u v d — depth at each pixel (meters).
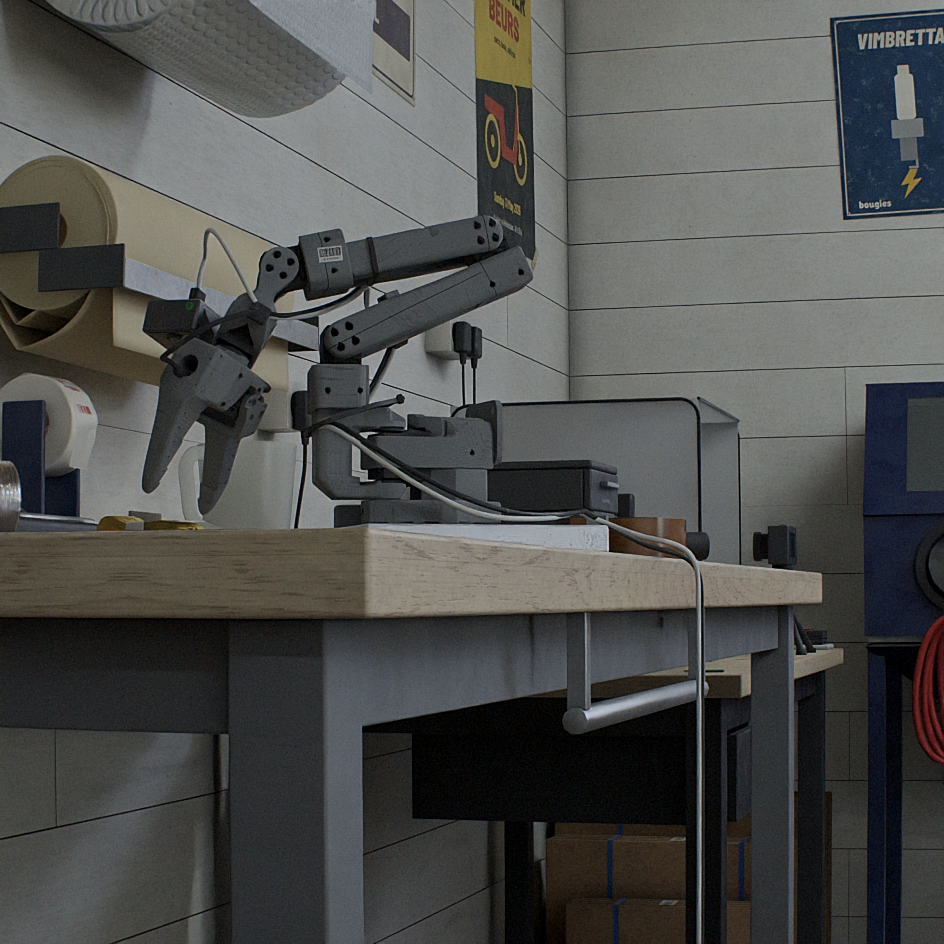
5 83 1.961
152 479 1.232
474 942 3.494
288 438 2.700
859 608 4.072
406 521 1.227
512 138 3.869
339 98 2.921
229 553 0.790
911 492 3.550
